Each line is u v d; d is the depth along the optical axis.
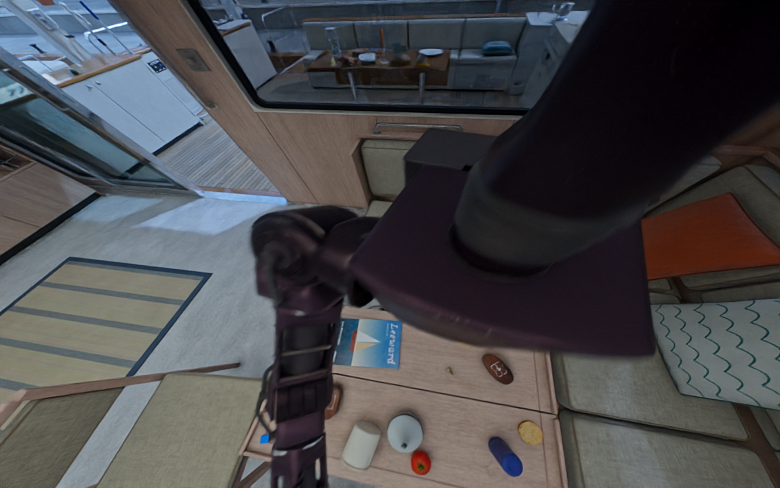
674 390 0.793
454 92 3.335
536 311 0.118
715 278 0.891
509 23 2.812
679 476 0.670
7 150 1.687
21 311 1.530
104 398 0.722
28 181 1.788
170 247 1.813
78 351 1.358
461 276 0.132
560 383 0.847
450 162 0.229
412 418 0.675
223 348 1.338
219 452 0.727
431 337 0.865
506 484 0.628
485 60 2.920
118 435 1.116
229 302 1.510
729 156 0.936
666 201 1.146
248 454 0.675
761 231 0.776
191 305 1.509
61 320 1.480
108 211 2.101
